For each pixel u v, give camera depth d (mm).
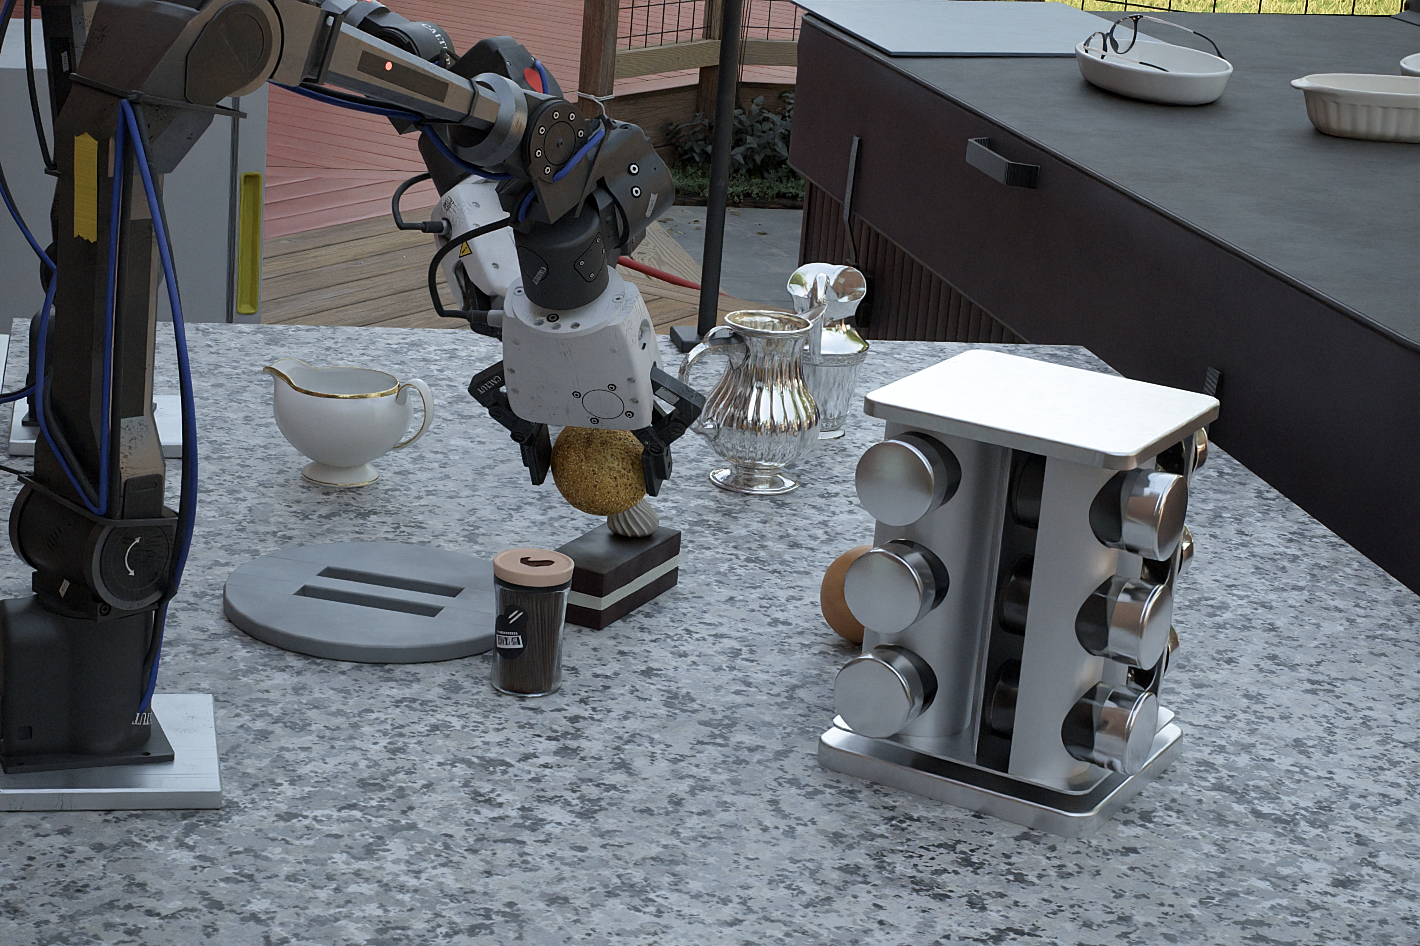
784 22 11671
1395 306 2291
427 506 2013
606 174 1676
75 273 1416
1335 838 1546
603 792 1526
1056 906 1428
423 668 1690
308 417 2003
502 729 1604
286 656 1691
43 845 1400
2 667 1455
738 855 1459
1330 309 2305
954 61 3588
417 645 1693
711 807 1518
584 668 1713
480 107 1578
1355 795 1611
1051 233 2959
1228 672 1802
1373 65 3706
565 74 9658
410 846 1436
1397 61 3759
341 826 1454
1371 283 2374
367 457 2031
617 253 1775
